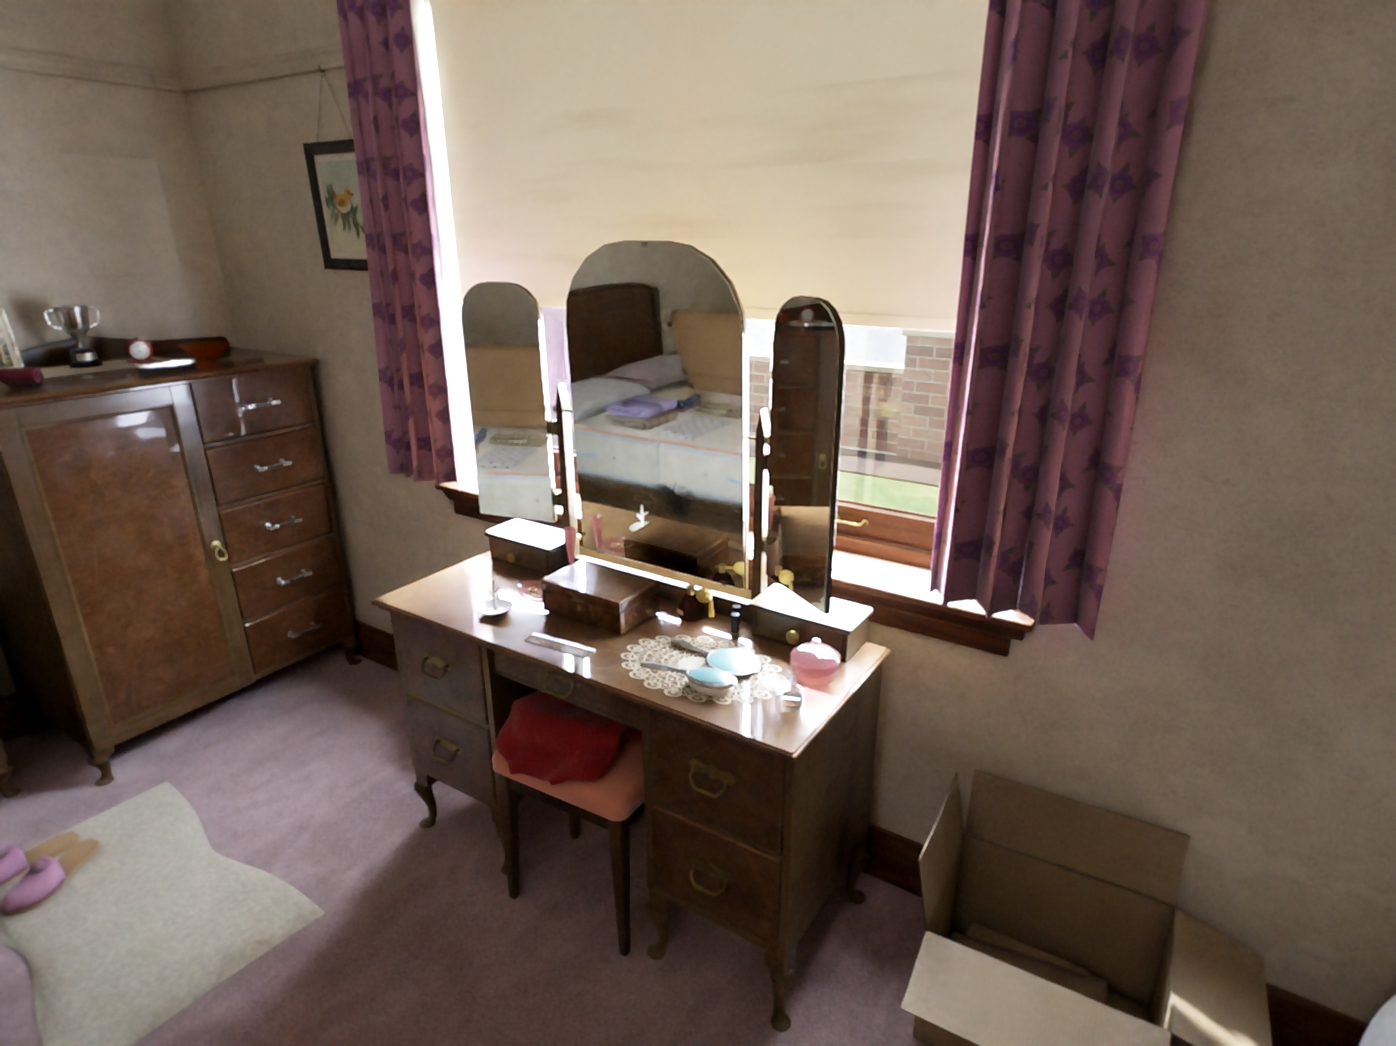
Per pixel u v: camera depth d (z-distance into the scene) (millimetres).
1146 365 1505
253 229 2908
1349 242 1303
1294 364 1386
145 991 1863
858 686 1714
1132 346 1421
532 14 2107
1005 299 1526
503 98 2236
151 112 2820
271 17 2529
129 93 2758
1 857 2179
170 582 2603
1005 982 1554
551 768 1897
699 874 1770
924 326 1782
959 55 1599
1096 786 1795
